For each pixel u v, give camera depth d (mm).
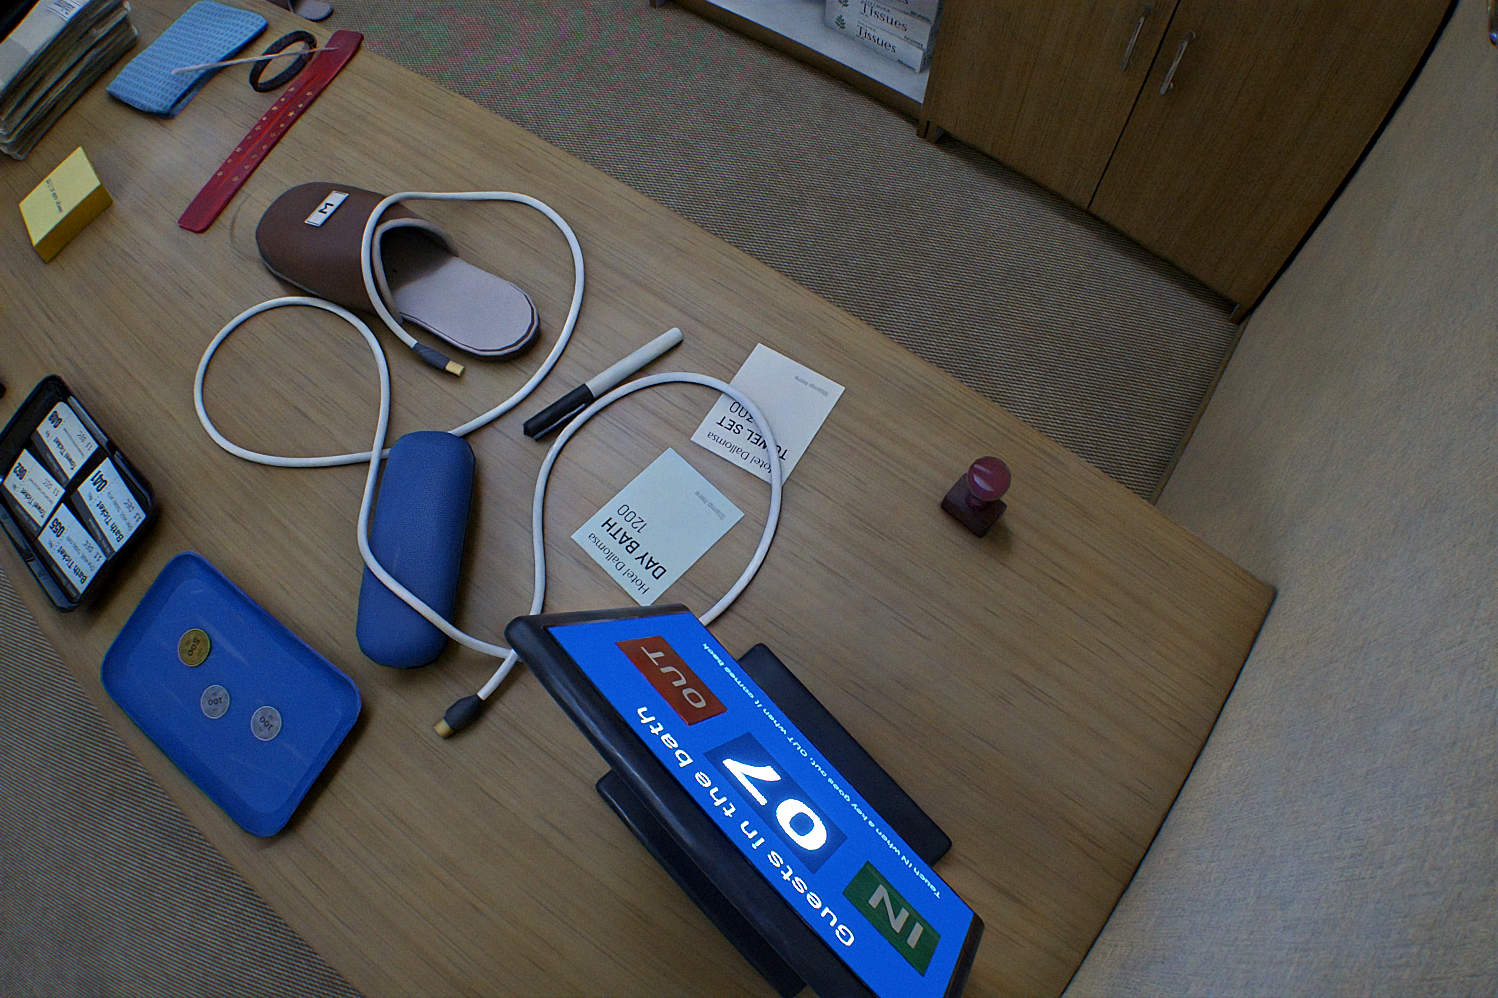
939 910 452
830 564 620
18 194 746
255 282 696
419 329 681
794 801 437
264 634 583
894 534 629
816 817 440
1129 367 1630
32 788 1257
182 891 1224
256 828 528
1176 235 1586
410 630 554
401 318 669
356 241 641
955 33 1534
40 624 578
